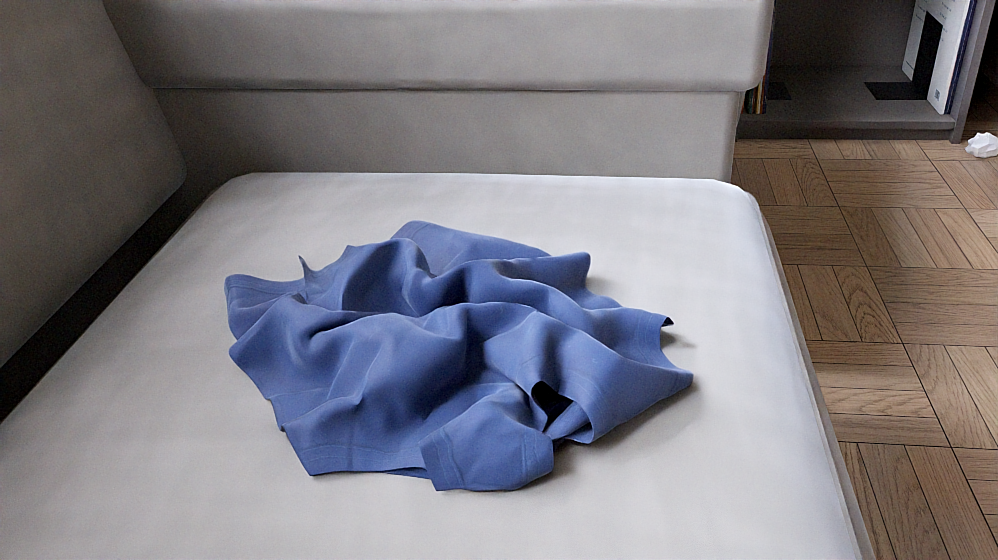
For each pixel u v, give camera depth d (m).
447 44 0.866
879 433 1.169
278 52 0.891
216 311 0.678
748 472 0.515
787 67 2.295
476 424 0.507
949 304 1.423
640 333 0.612
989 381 1.254
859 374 1.277
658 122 0.899
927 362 1.296
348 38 0.874
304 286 0.698
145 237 1.040
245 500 0.504
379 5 0.853
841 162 1.902
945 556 0.994
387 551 0.471
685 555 0.465
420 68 0.884
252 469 0.527
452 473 0.504
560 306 0.597
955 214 1.682
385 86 0.903
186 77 0.919
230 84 0.921
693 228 0.773
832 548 0.475
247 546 0.474
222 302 0.689
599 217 0.793
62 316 0.907
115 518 0.495
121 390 0.597
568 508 0.496
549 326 0.554
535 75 0.874
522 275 0.650
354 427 0.539
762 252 0.759
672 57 0.849
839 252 1.576
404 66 0.884
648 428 0.547
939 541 1.012
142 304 0.692
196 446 0.545
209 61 0.905
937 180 1.810
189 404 0.582
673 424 0.549
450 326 0.575
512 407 0.529
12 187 0.729
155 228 1.032
